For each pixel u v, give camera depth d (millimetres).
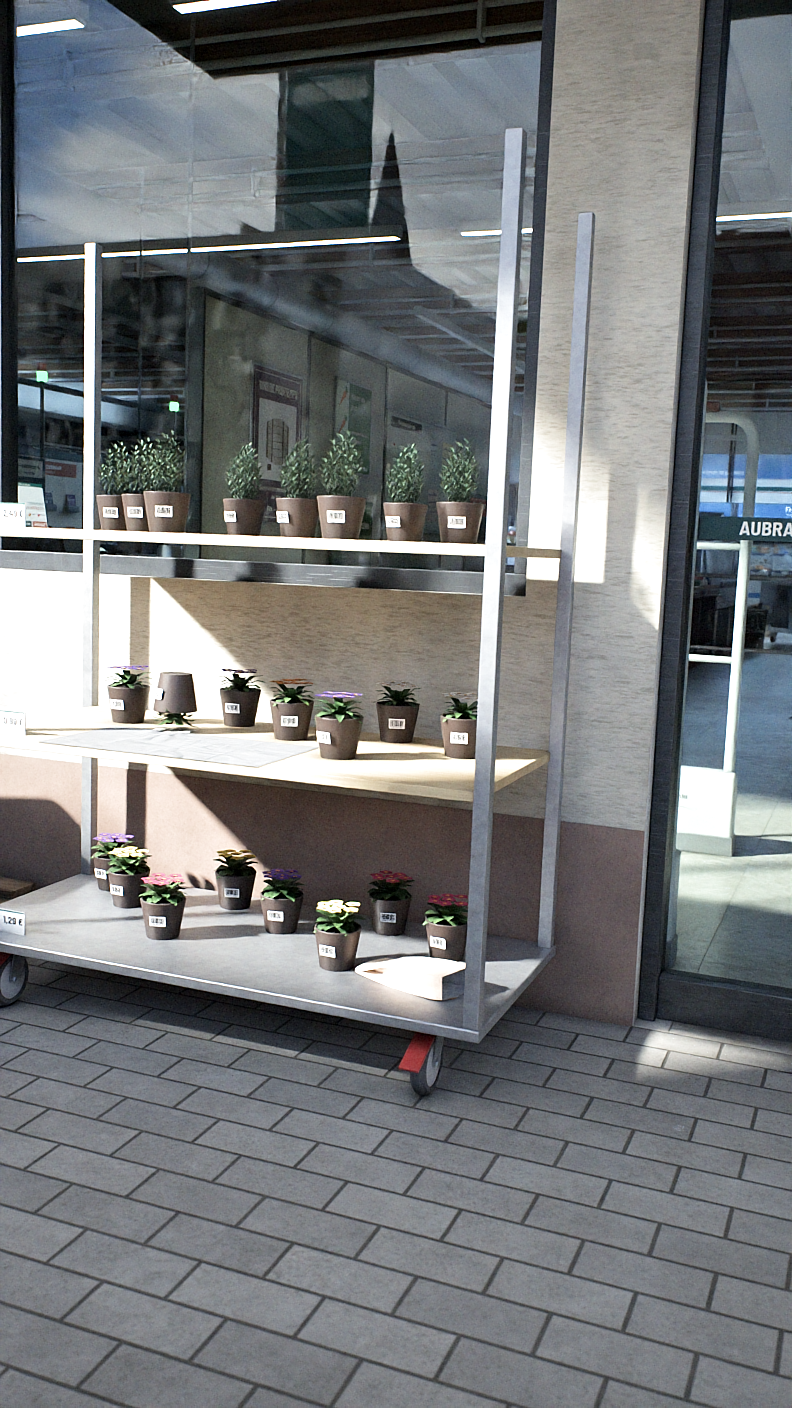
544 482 2703
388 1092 2373
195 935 2707
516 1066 2517
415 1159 2117
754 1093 2435
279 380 5767
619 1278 1793
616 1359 1613
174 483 2548
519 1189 2031
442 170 8300
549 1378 1571
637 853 2708
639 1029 2741
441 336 15032
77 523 9345
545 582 2725
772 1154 2188
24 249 8763
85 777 3127
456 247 10515
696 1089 2443
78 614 3194
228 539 2324
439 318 10652
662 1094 2413
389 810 2920
